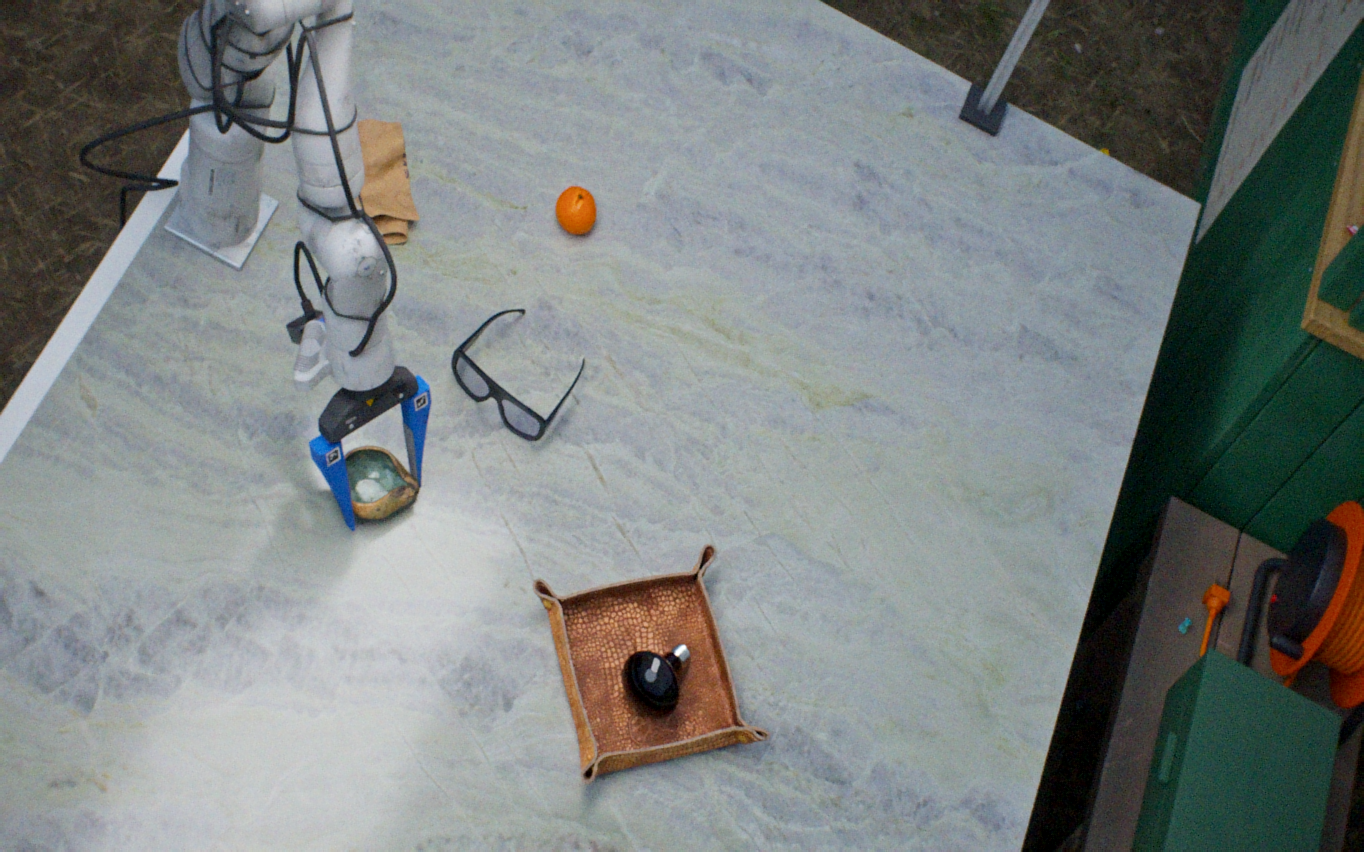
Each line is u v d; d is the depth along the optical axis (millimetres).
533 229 2757
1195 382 3366
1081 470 2799
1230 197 3670
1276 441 3039
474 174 2773
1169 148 4151
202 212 2567
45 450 2439
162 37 3667
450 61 2850
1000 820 2528
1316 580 2844
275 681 2378
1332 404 2941
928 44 4121
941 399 2796
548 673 2466
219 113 2200
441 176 2758
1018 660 2638
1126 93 4192
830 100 2990
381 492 2516
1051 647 2659
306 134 2100
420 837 2336
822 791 2486
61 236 3436
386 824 2333
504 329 2673
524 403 2629
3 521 2387
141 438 2476
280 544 2457
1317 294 2830
